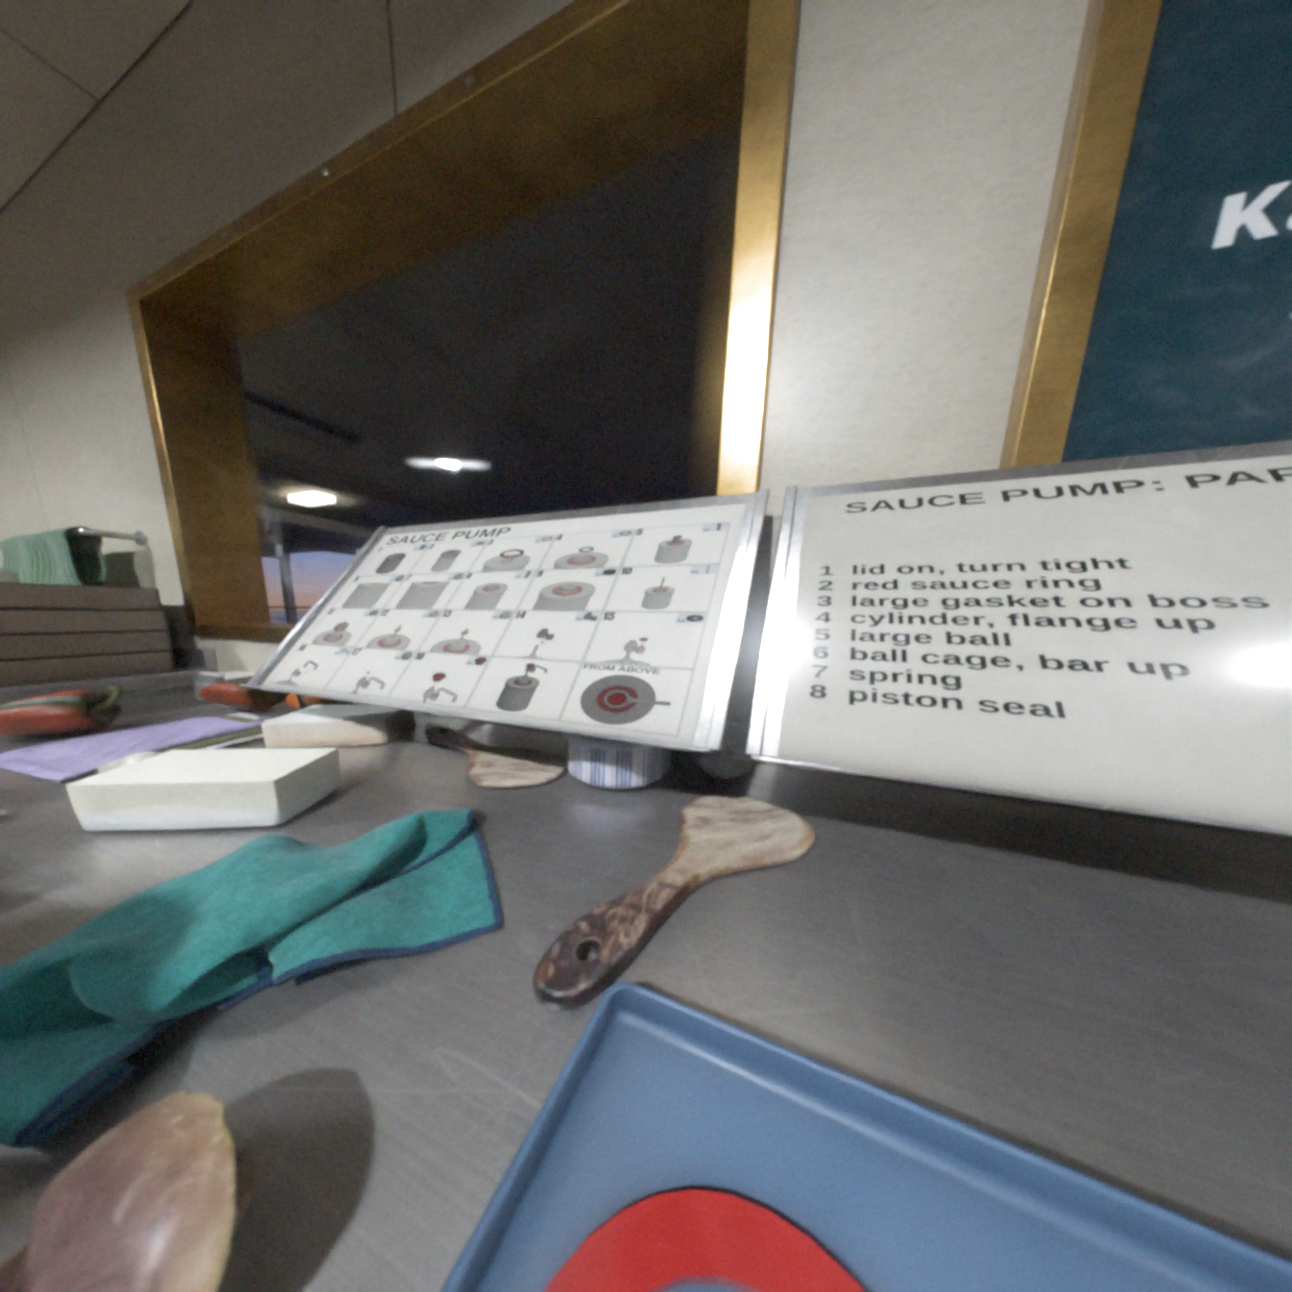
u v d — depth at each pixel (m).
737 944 0.168
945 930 0.177
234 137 0.509
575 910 0.186
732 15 0.322
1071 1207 0.091
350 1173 0.099
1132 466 0.240
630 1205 0.092
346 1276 0.083
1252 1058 0.127
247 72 0.483
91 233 0.663
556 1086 0.107
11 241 0.768
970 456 0.292
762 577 0.360
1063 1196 0.091
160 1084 0.117
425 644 0.343
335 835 0.245
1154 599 0.196
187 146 0.544
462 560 0.399
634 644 0.276
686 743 0.226
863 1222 0.090
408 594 0.394
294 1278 0.083
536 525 0.395
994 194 0.265
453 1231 0.090
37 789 0.302
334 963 0.147
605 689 0.263
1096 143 0.230
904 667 0.214
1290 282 0.217
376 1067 0.122
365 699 0.327
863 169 0.287
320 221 0.497
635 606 0.296
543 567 0.354
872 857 0.229
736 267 0.317
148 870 0.211
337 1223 0.091
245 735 0.409
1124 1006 0.143
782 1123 0.107
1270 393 0.226
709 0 0.314
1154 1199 0.096
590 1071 0.118
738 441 0.337
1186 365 0.235
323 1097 0.114
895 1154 0.101
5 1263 0.077
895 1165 0.099
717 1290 0.081
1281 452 0.219
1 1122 0.101
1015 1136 0.107
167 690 0.689
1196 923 0.182
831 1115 0.109
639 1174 0.097
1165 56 0.220
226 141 0.515
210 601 0.739
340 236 0.516
